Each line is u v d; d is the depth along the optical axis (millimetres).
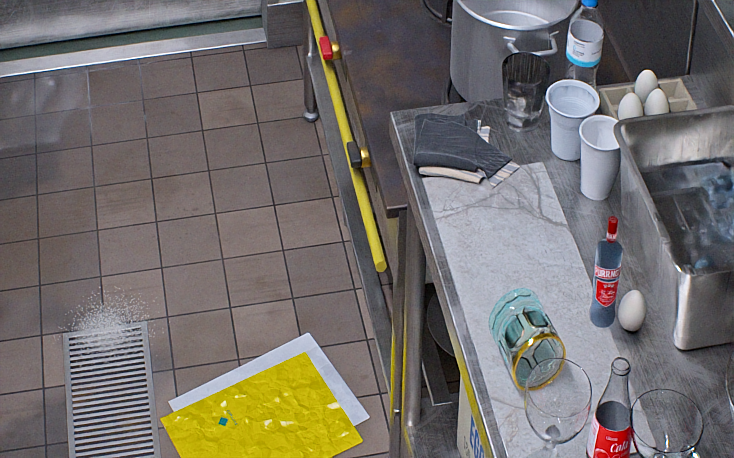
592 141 2447
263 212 3711
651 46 2861
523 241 2362
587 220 2407
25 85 4061
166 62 4144
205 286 3523
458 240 2361
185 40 4214
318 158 3862
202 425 3217
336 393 3293
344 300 3500
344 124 3081
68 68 4119
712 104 2601
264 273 3558
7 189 3753
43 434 3188
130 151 3868
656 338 2223
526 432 2085
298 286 3530
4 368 3320
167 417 3231
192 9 4231
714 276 2113
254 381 3309
